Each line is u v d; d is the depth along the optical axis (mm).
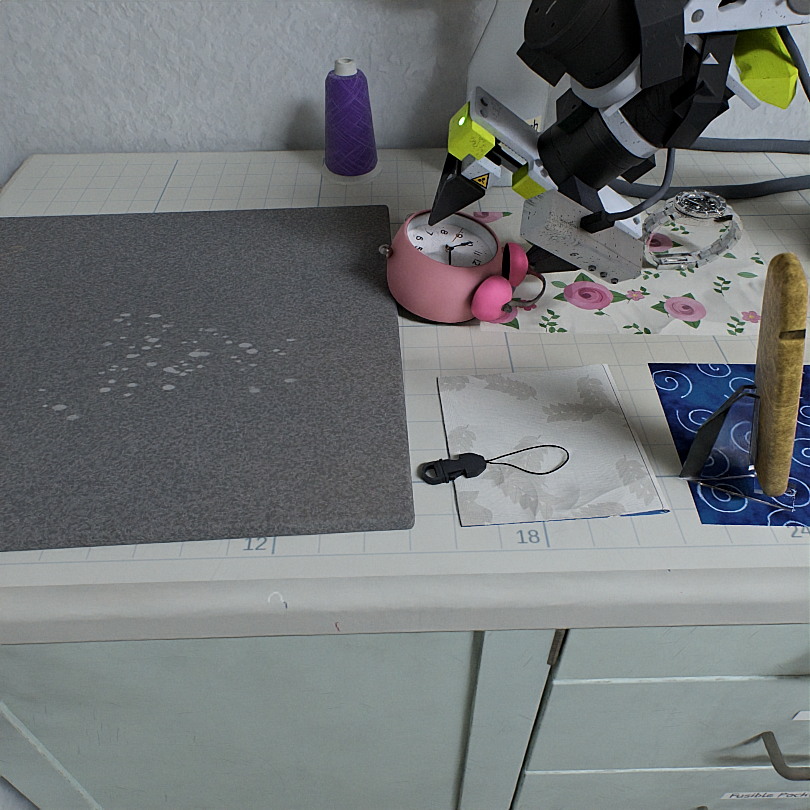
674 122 418
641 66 378
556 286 569
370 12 681
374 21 686
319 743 617
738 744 623
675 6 357
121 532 386
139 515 393
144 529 386
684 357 505
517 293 563
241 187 694
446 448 444
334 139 675
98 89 725
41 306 534
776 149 732
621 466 427
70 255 584
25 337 507
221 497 401
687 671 522
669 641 489
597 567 381
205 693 542
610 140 432
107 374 478
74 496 403
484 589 374
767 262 591
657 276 578
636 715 575
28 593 373
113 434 437
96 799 699
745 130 771
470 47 705
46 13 676
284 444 430
